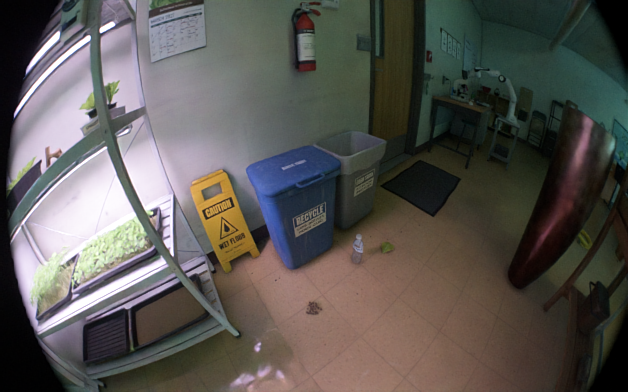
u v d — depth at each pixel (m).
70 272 0.249
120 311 0.528
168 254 0.425
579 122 0.285
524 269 0.714
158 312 0.637
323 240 1.170
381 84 1.666
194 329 0.630
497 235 1.199
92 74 0.138
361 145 1.435
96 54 0.125
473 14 2.387
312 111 1.203
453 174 2.006
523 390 0.273
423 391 0.521
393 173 2.041
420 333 0.763
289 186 0.807
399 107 1.998
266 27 0.782
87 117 0.351
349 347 0.754
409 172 2.046
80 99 0.284
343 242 1.307
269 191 0.771
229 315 0.867
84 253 0.314
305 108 1.161
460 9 1.947
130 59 0.422
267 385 0.592
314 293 1.006
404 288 0.991
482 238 1.204
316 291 1.016
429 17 1.540
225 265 1.074
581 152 0.304
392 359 0.681
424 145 2.560
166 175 0.709
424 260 1.131
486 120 2.356
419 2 1.404
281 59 0.922
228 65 0.764
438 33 1.771
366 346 0.751
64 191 0.311
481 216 1.403
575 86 1.366
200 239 1.024
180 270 0.468
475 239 1.209
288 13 0.807
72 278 0.227
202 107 0.773
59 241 0.284
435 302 0.887
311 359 0.710
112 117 0.285
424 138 2.483
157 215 0.567
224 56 0.730
